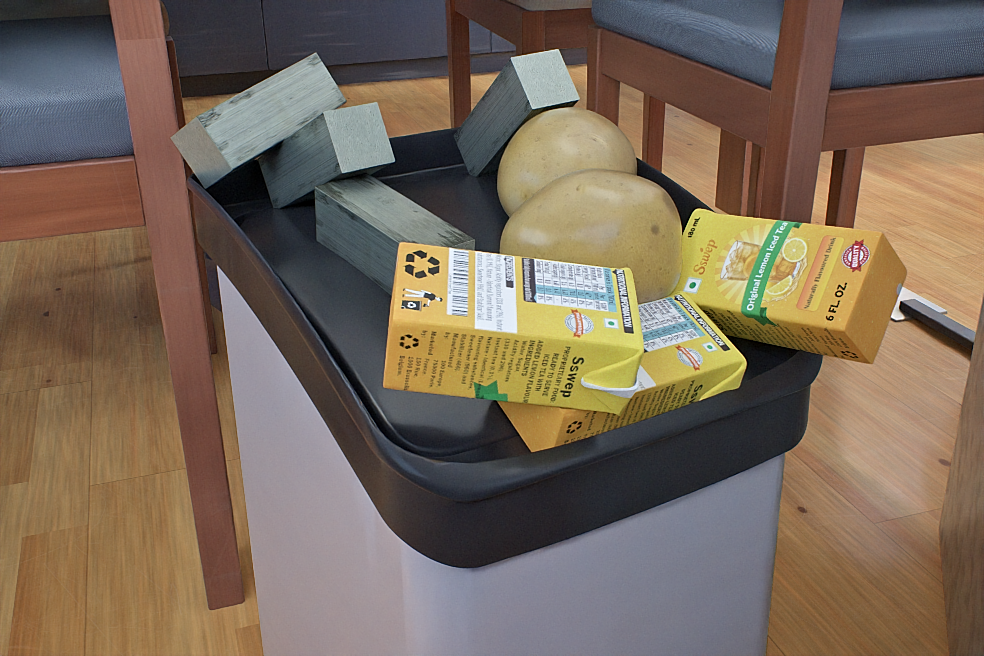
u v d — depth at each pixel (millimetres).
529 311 432
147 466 1214
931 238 1841
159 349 1495
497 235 620
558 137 596
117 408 1341
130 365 1451
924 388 1348
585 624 513
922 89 994
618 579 514
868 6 1114
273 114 623
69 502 1151
